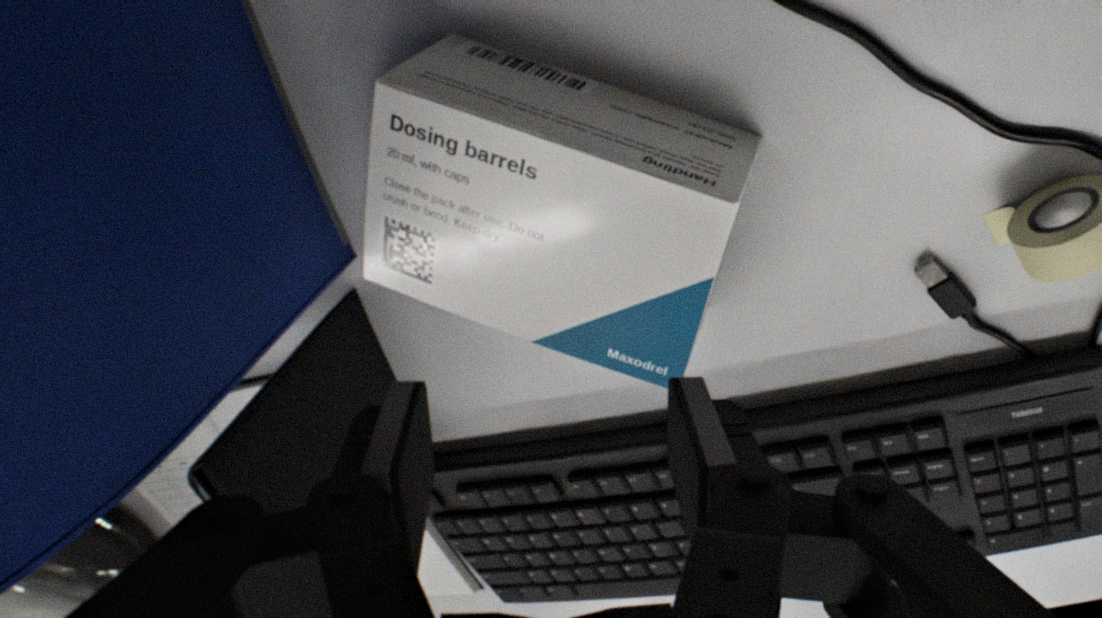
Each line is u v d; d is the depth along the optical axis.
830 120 0.368
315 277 0.363
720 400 0.164
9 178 0.215
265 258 0.327
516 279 0.326
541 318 0.335
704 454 0.136
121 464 0.233
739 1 0.342
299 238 0.354
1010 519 0.464
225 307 0.296
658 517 0.461
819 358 0.431
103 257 0.240
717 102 0.364
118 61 0.254
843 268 0.405
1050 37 0.350
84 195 0.236
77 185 0.234
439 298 0.331
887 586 0.131
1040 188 0.385
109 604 0.073
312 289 0.359
